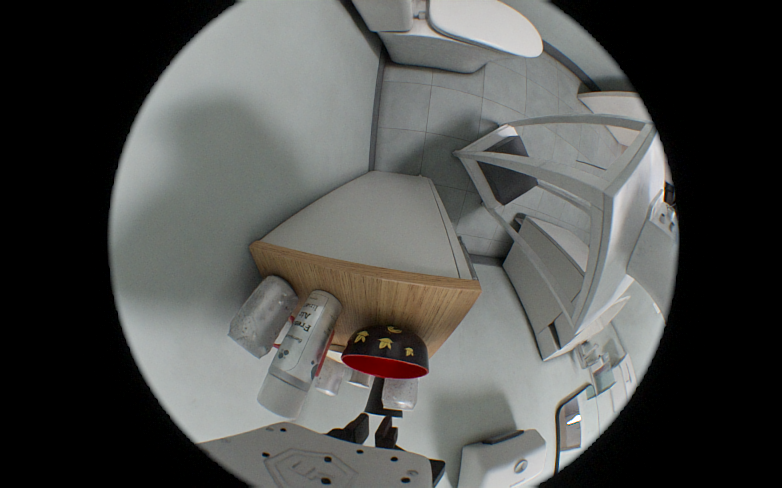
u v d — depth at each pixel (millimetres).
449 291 172
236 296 167
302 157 291
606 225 70
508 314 669
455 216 1005
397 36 263
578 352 309
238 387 112
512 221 950
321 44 157
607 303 117
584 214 754
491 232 1020
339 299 208
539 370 366
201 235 105
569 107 394
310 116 264
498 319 648
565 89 323
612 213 56
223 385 83
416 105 693
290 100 188
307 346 135
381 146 844
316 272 186
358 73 375
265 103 141
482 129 700
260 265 205
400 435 245
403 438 235
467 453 138
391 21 176
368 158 778
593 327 332
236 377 119
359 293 193
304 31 94
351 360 214
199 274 101
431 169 878
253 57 62
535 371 369
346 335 272
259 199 205
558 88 351
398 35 255
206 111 56
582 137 466
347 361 204
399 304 194
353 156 578
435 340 239
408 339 182
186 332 60
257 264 206
